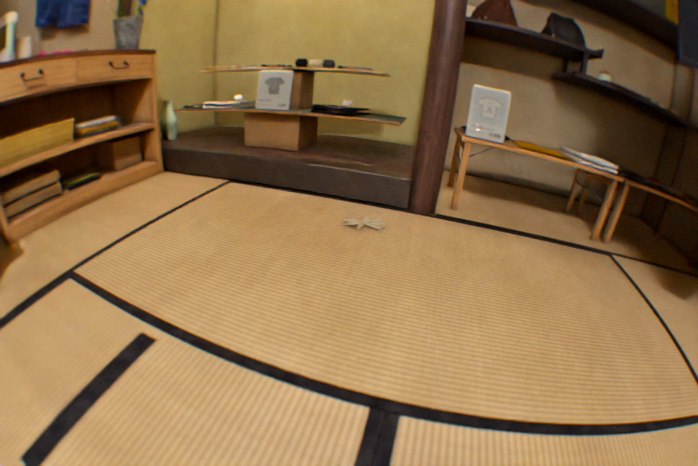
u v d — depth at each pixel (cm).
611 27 125.5
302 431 42.1
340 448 39.9
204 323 61.0
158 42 156.2
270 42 200.4
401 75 189.0
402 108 199.0
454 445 40.5
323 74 202.5
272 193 135.7
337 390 50.0
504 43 159.3
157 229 96.4
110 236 88.5
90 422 33.8
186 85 196.1
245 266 82.4
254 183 160.3
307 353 57.3
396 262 91.2
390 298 75.4
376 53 186.5
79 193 105.2
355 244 99.3
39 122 98.7
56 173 95.0
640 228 150.4
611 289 83.2
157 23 148.5
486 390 50.5
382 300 74.5
